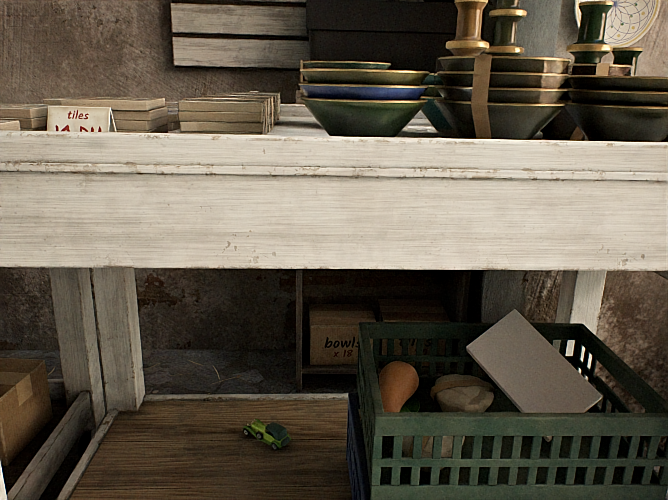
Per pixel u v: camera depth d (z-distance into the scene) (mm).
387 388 925
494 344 921
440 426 705
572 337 982
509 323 932
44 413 1249
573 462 729
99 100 622
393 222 523
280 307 1907
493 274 1525
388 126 562
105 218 509
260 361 1863
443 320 1654
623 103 560
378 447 714
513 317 936
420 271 1895
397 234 527
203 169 497
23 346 1897
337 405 1238
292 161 502
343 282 1892
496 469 730
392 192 515
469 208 523
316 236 524
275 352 1929
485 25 1528
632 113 556
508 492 740
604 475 739
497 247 536
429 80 700
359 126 556
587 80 576
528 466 729
